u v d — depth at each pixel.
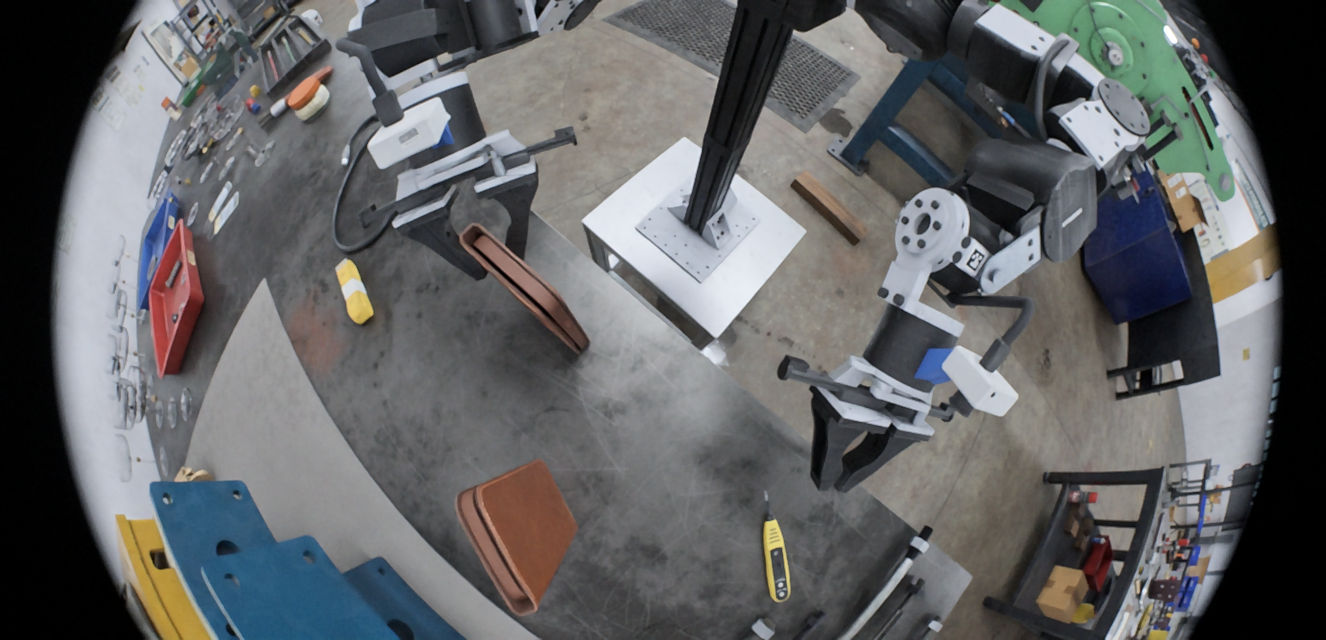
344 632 0.133
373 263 0.381
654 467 0.350
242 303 0.340
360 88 0.469
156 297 0.268
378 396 0.340
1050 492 1.218
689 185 0.926
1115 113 0.093
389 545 0.289
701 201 0.764
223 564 0.075
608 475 0.344
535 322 0.380
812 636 0.302
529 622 0.289
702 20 1.857
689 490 0.346
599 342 0.380
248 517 0.159
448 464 0.330
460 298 0.380
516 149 0.222
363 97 0.462
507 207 0.236
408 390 0.346
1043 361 1.435
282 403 0.312
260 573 0.104
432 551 0.296
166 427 0.232
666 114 1.593
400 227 0.204
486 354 0.366
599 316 0.388
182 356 0.281
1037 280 1.587
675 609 0.308
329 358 0.343
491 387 0.357
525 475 0.272
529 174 0.219
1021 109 0.761
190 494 0.099
